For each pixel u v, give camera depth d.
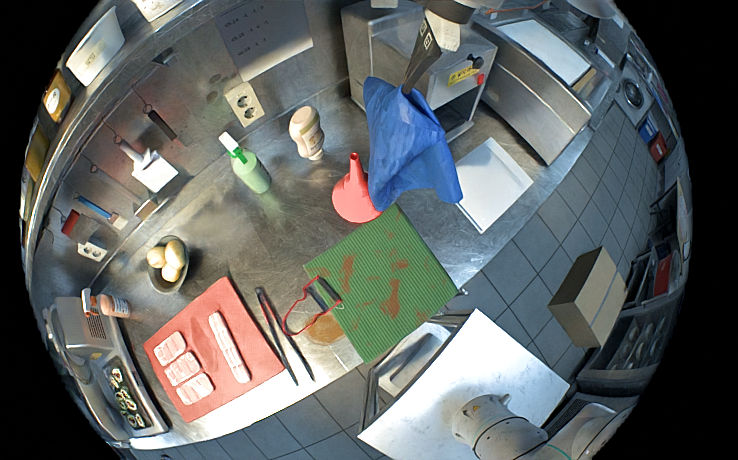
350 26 0.547
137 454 0.887
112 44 0.178
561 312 1.213
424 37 0.275
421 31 0.278
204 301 0.656
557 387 0.481
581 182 1.600
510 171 0.730
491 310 1.383
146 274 0.710
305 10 0.520
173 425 0.518
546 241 1.483
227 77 0.557
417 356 1.119
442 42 0.228
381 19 0.490
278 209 0.749
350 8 0.513
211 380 0.575
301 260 0.695
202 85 0.525
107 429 0.228
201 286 0.687
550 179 0.718
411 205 0.724
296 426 1.222
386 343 0.606
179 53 0.411
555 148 0.646
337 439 1.182
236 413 0.552
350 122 0.835
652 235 1.328
